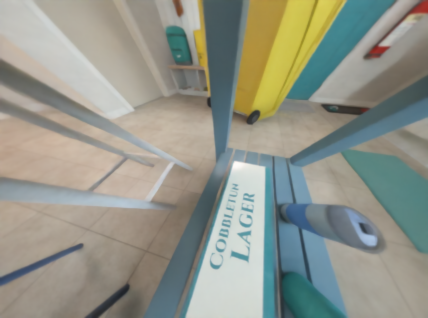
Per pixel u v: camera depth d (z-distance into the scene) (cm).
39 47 63.9
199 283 14.3
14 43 57.3
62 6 69.8
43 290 31.0
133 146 79.1
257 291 13.9
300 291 17.7
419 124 75.9
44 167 63.2
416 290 32.6
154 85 149.9
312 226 19.5
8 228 41.5
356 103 157.2
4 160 66.4
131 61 115.3
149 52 122.9
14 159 67.2
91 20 82.3
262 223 19.5
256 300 13.4
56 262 35.1
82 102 94.7
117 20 95.6
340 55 118.4
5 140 80.8
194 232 26.8
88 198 18.4
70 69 76.6
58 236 40.0
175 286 20.6
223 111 26.6
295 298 17.4
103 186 55.2
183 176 60.8
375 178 62.0
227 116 27.8
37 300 29.7
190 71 169.5
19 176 58.4
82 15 77.9
